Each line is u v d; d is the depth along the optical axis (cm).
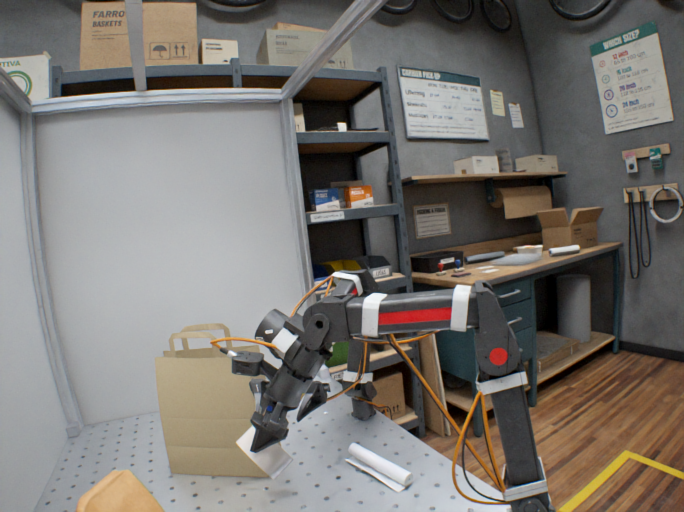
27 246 96.3
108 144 111.2
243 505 70.5
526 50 310.0
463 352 201.6
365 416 103.7
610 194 265.5
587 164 279.9
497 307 46.7
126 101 109.7
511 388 48.6
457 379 244.1
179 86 168.4
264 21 208.9
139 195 116.3
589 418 188.9
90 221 109.4
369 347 106.4
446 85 266.6
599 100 258.5
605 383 223.4
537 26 292.8
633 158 239.0
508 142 297.3
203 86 174.2
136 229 116.2
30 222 97.6
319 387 72.2
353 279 102.0
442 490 69.3
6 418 64.3
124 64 140.4
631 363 241.4
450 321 50.3
